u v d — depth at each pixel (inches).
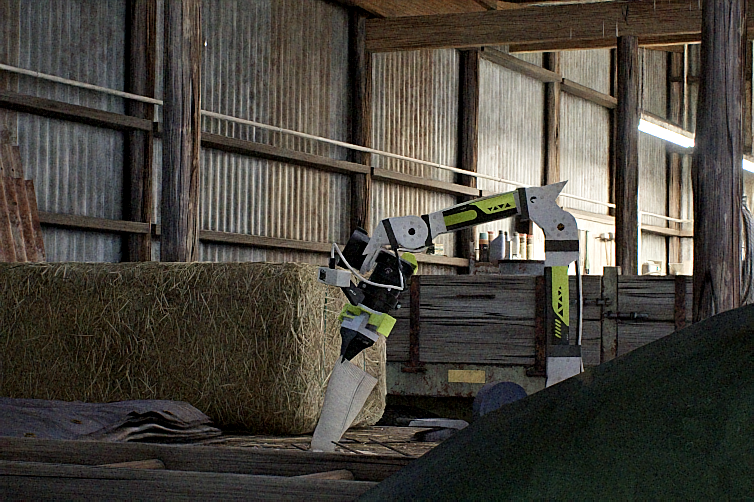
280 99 391.12
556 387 4.28
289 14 394.93
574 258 113.47
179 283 145.37
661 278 260.82
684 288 259.03
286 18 394.31
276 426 141.53
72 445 93.62
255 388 142.15
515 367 270.26
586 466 3.95
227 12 370.18
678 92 667.88
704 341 4.06
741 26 193.42
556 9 399.69
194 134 220.62
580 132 578.00
